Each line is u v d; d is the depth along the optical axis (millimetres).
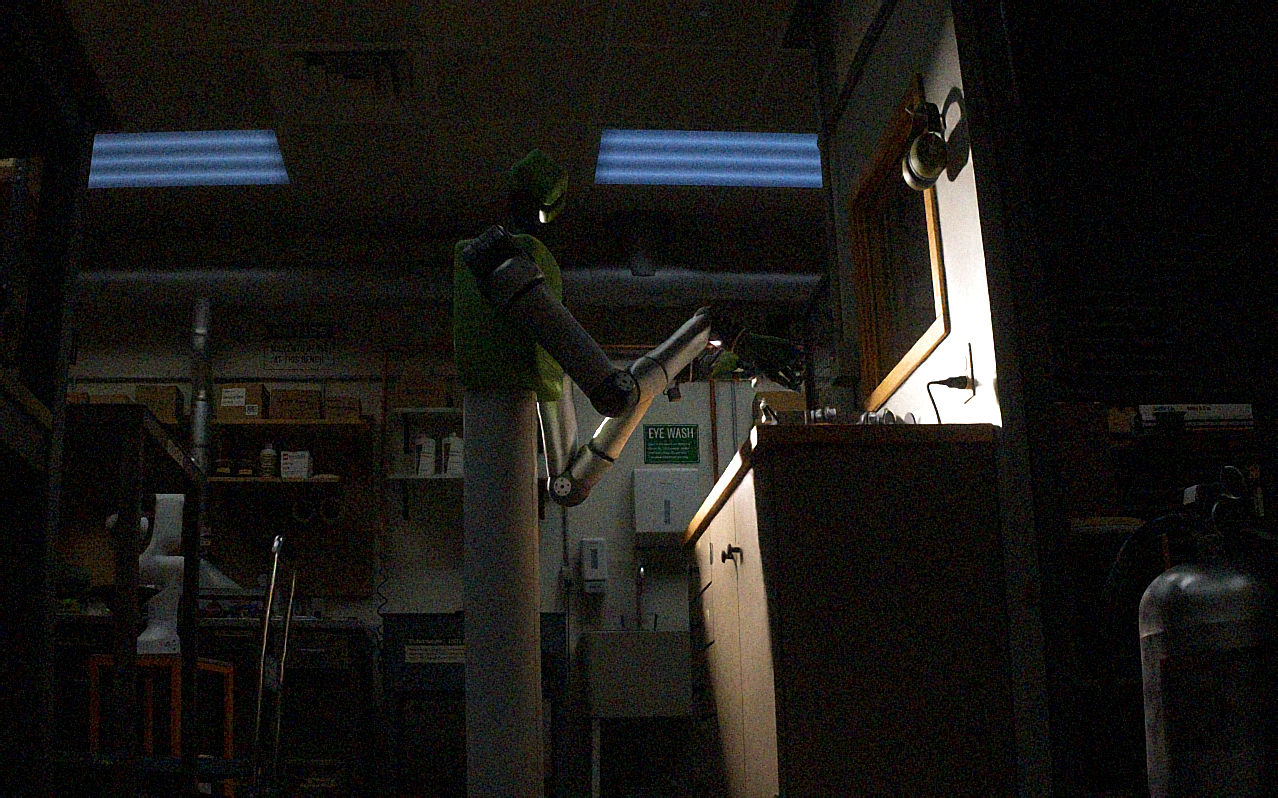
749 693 2882
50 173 1137
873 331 3755
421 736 5992
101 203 6018
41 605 1038
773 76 5226
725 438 6512
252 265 6205
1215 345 4114
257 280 6172
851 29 3857
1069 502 3397
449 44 4907
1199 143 4304
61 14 1014
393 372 6430
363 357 6434
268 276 6180
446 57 4998
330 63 5049
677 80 5233
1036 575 2665
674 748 6045
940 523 2725
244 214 6239
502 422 2861
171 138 5454
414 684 5407
